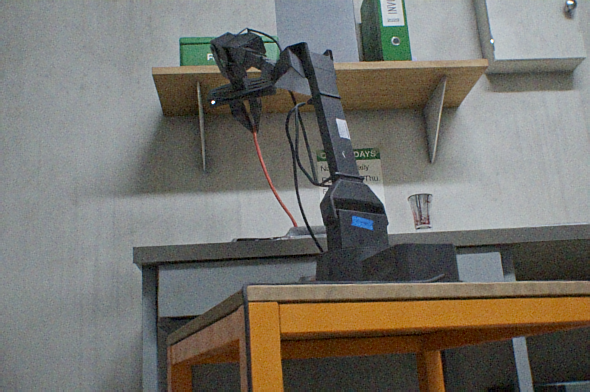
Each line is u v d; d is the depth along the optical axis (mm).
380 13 1632
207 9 1859
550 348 1672
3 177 1676
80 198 1677
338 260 894
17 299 1595
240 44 1276
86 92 1759
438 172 1780
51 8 1819
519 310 735
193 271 1156
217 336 740
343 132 1025
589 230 1231
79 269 1627
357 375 1613
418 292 696
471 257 1206
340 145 1007
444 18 1917
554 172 1809
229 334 690
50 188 1678
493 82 1871
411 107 1817
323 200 949
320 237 1183
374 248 892
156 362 1132
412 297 692
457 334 1077
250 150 1752
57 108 1739
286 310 642
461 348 1653
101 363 1570
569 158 1825
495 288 730
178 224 1680
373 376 1615
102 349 1579
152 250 1151
